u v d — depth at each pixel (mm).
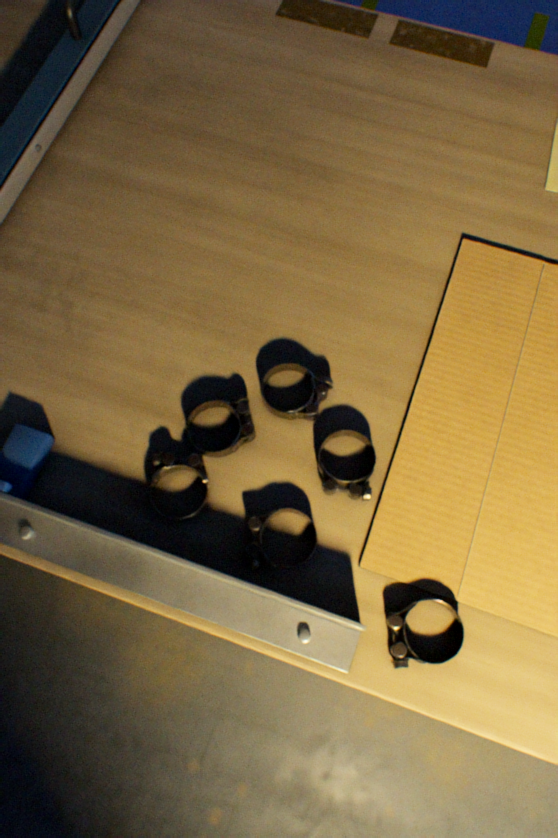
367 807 1240
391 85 825
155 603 601
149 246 740
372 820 1232
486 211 755
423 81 827
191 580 603
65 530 620
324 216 754
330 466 647
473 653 584
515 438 651
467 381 674
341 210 757
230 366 686
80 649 1343
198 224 751
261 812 1237
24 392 676
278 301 714
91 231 748
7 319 707
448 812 1236
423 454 646
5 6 878
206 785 1254
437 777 1257
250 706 1303
